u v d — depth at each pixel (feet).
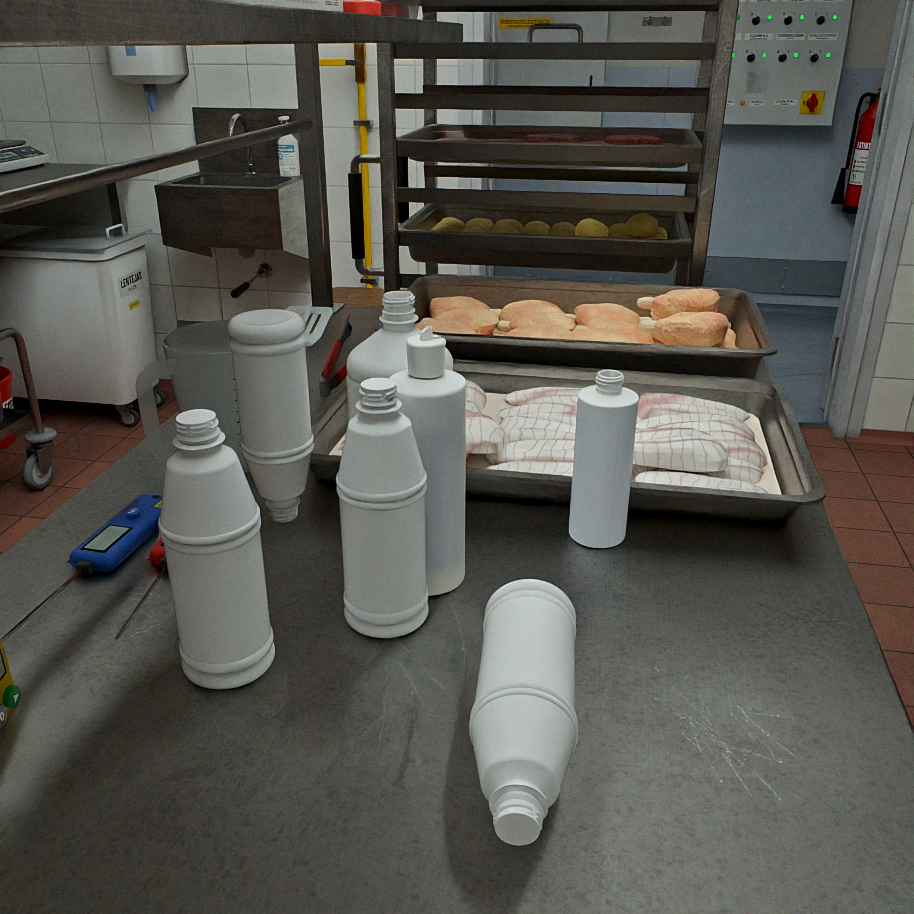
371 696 2.027
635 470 3.029
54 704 2.001
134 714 1.972
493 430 3.020
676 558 2.568
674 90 5.576
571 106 4.760
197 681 2.029
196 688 2.051
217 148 3.447
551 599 2.017
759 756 1.858
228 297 11.291
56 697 2.023
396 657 2.155
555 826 1.692
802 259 15.059
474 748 1.721
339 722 1.950
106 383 10.495
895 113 9.219
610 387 2.436
